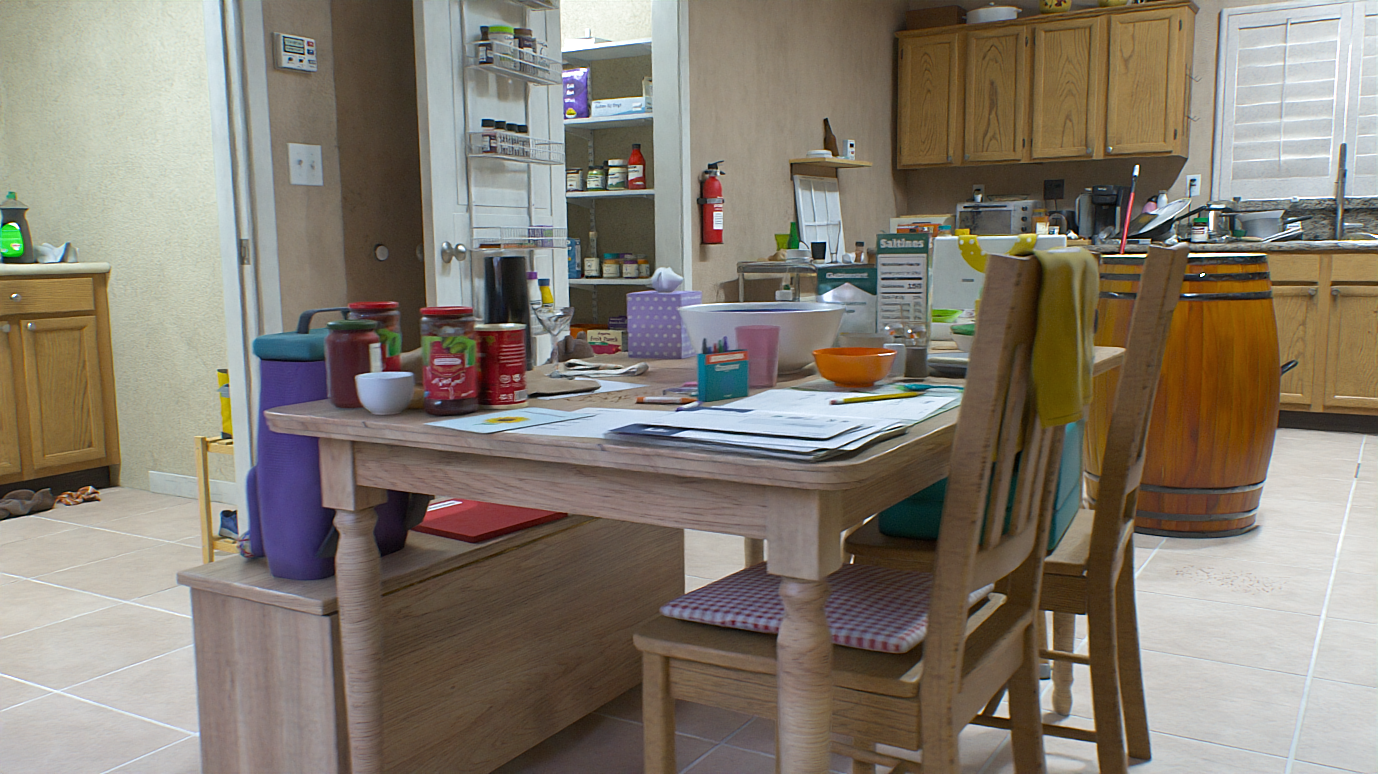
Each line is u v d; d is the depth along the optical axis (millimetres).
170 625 3065
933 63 6779
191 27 4282
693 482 1349
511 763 2221
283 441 1803
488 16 3658
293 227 3286
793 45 5845
